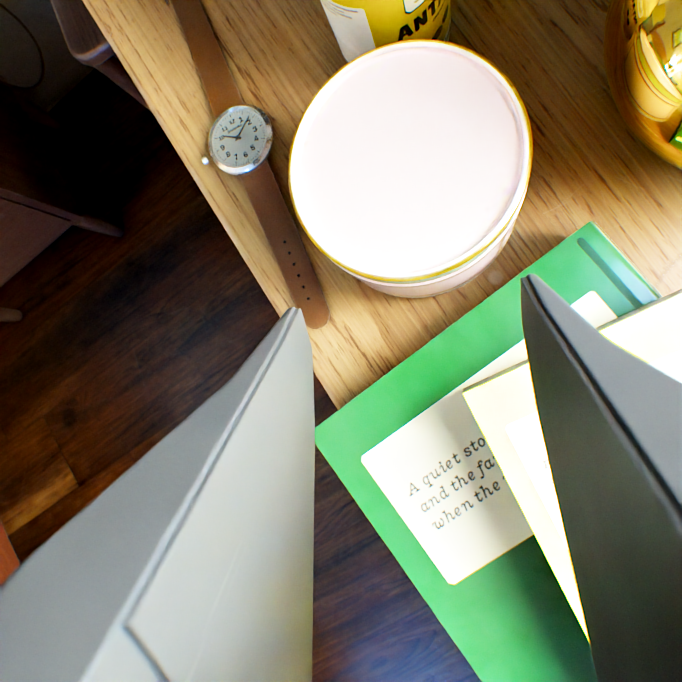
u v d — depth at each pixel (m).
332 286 0.264
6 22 0.985
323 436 0.228
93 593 0.051
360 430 0.224
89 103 1.182
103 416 1.152
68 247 1.188
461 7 0.250
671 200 0.223
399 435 0.219
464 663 0.929
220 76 0.280
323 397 1.013
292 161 0.206
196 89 0.288
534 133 0.239
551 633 0.201
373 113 0.201
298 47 0.272
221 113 0.273
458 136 0.192
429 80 0.195
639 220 0.226
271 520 0.081
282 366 0.091
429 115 0.195
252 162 0.267
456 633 0.211
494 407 0.186
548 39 0.238
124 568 0.053
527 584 0.204
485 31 0.246
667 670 0.051
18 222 0.905
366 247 0.200
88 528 0.060
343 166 0.204
